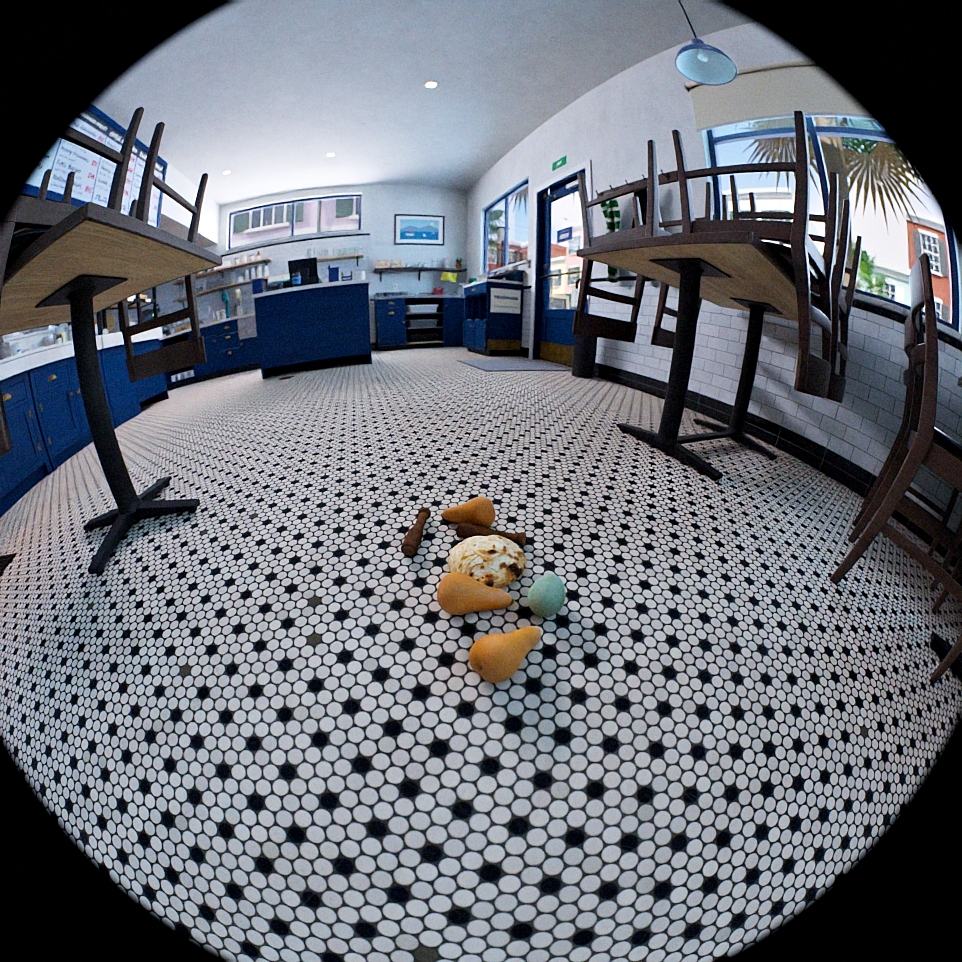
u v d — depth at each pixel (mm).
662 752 258
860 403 746
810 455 1081
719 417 1636
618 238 911
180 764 181
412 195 4080
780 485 886
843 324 647
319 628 437
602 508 763
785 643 348
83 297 293
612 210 1837
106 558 441
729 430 1298
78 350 337
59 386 935
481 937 82
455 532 676
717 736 254
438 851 177
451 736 306
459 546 572
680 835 154
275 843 145
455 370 2695
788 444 1207
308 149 2242
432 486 852
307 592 501
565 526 697
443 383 2143
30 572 289
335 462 984
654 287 1844
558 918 97
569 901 114
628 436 1259
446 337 5031
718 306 1425
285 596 486
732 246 486
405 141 2519
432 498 798
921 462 202
